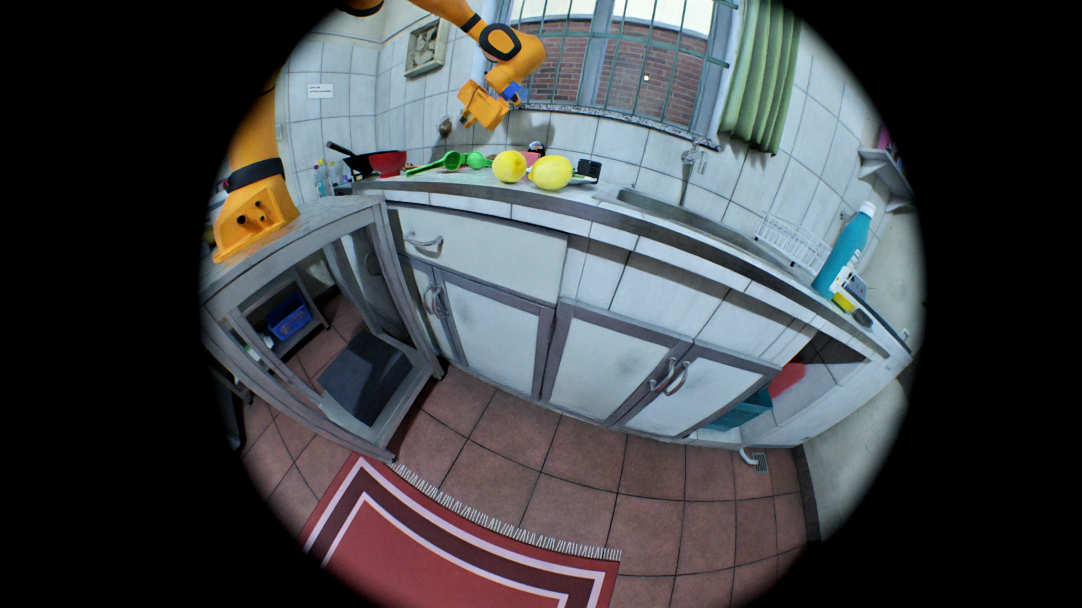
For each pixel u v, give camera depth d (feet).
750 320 0.980
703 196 2.084
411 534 0.873
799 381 1.396
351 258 2.178
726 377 1.223
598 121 1.989
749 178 1.710
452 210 1.130
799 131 1.045
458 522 1.156
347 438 0.891
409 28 1.251
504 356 1.919
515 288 1.329
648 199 1.980
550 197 0.880
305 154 1.474
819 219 1.445
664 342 1.200
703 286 0.992
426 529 0.980
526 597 0.621
